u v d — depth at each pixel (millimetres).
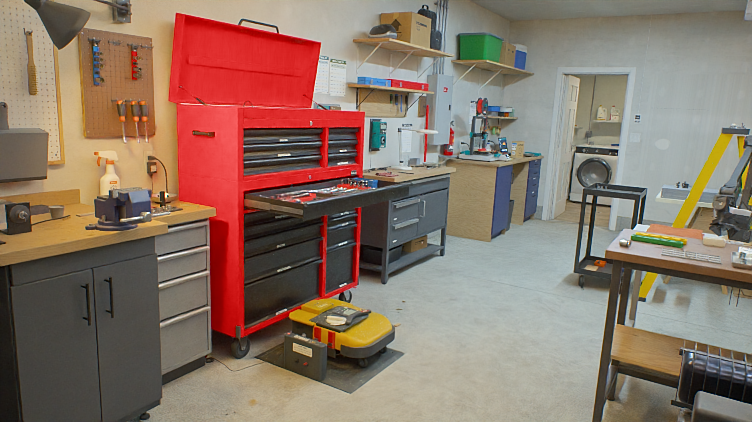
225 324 2976
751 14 5353
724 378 712
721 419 631
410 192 4612
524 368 3099
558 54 7113
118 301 2181
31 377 1928
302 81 3839
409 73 5216
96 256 2076
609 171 8674
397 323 3642
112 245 2127
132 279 2222
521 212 7094
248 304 2996
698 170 6456
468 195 6136
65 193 2546
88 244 1993
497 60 6175
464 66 6295
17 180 2309
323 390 2760
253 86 3459
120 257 2164
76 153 2584
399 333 3503
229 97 3320
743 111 6141
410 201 4571
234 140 2739
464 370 3042
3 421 2006
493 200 5987
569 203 9074
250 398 2654
